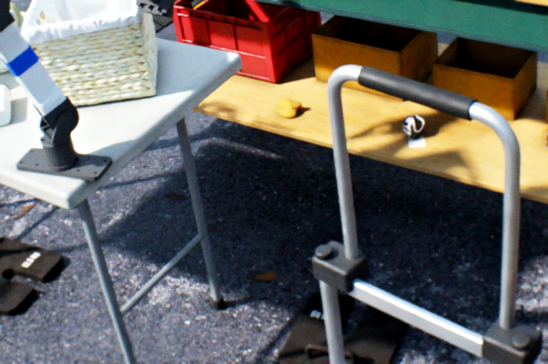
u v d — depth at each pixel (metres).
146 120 1.909
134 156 1.851
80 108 1.996
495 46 2.691
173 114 1.937
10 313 2.490
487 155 2.410
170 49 2.187
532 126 2.493
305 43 3.045
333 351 1.566
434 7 2.163
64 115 1.715
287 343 2.229
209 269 2.351
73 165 1.775
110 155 1.808
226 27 2.961
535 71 2.622
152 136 1.889
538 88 2.663
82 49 1.924
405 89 1.193
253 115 2.791
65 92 1.978
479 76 2.537
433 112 2.646
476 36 2.123
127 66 1.954
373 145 2.546
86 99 1.985
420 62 2.765
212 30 3.008
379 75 1.227
